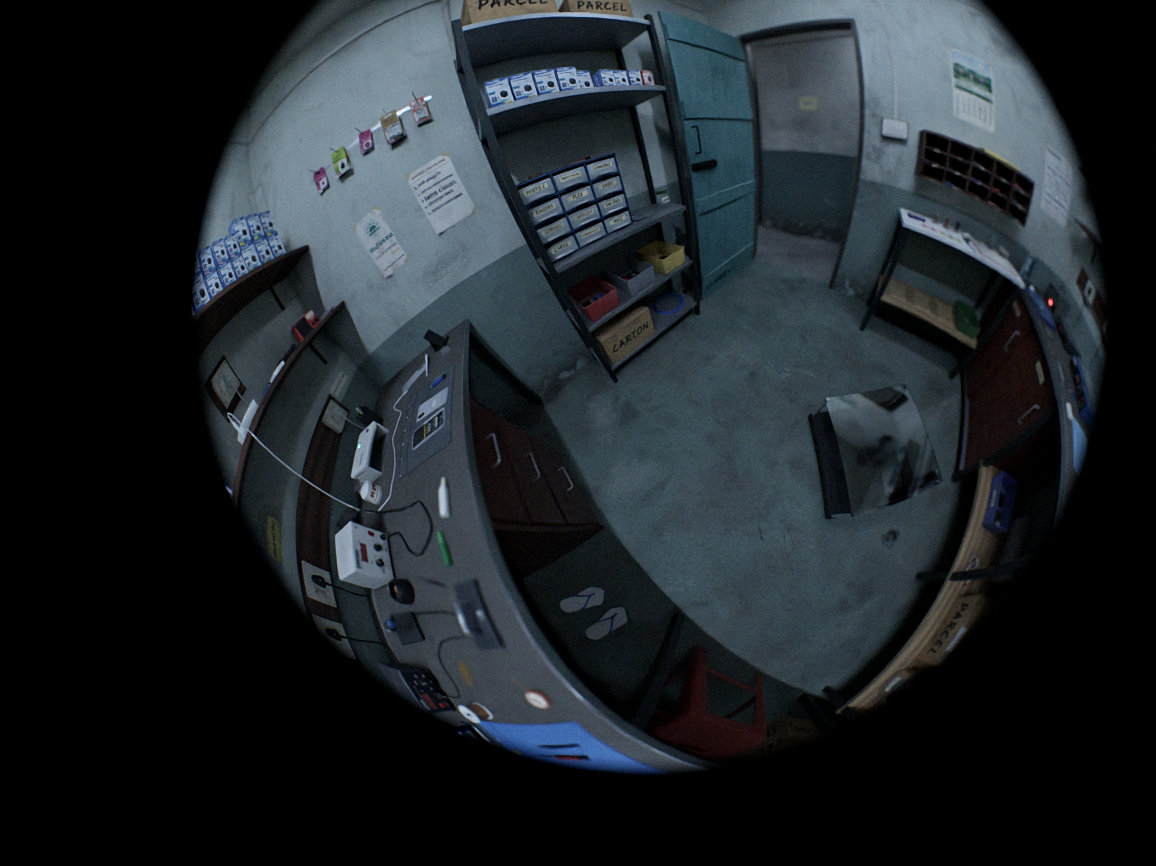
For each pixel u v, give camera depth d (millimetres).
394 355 675
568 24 395
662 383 1299
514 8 239
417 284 683
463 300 862
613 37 569
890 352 980
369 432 342
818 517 565
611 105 815
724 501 748
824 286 1596
